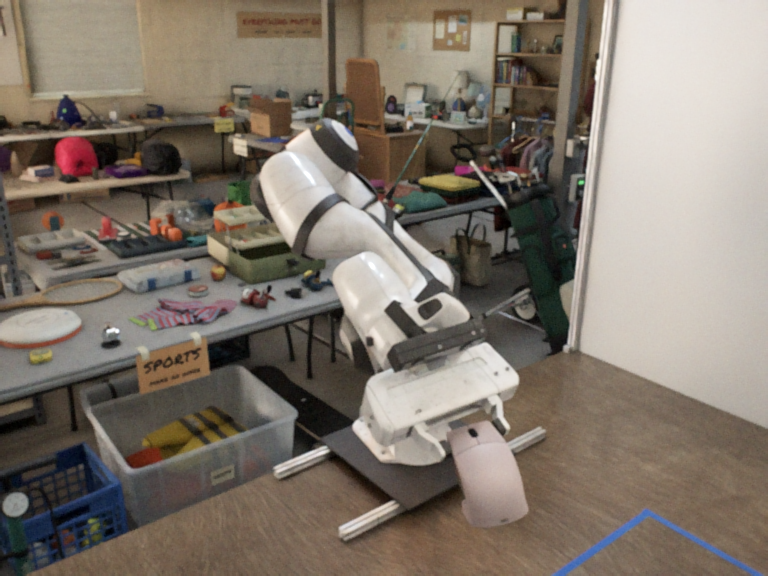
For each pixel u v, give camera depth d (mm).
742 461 1462
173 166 4776
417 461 1392
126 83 7755
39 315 2316
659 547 1215
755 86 1453
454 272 1368
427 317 865
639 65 1645
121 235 3192
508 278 5066
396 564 1170
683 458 1470
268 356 3820
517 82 7213
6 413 3039
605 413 1641
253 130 6678
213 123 7802
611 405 1676
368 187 1333
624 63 1674
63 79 7339
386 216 1301
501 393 864
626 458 1468
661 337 1749
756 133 1471
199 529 1247
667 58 1588
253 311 2484
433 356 821
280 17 8660
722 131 1525
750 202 1510
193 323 2377
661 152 1647
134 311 2473
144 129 7324
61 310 2368
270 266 2764
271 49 8703
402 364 795
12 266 2881
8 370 2039
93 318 2410
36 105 7204
